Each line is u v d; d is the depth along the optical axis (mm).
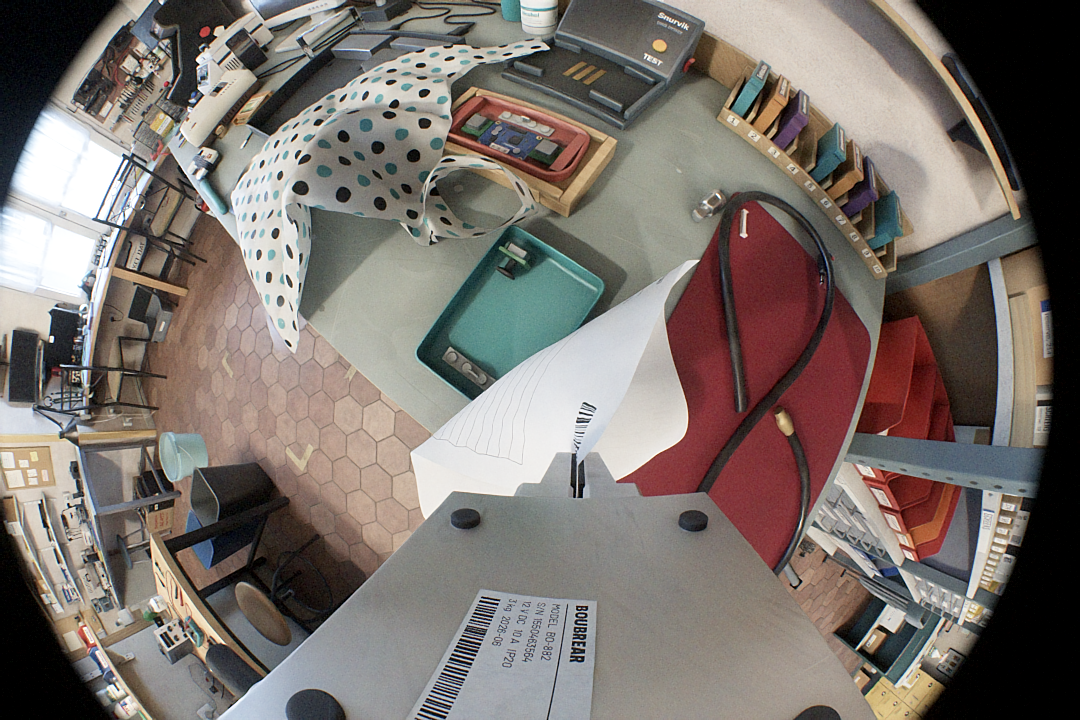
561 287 248
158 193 951
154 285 1039
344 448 1176
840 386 218
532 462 152
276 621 641
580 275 243
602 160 231
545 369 168
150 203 924
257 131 263
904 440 151
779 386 218
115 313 964
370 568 1128
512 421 163
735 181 246
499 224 258
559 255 233
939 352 192
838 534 494
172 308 1375
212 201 286
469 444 176
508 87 273
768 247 237
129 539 953
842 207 208
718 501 224
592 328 178
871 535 350
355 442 1175
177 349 1333
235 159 309
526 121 239
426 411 250
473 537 51
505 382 187
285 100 298
